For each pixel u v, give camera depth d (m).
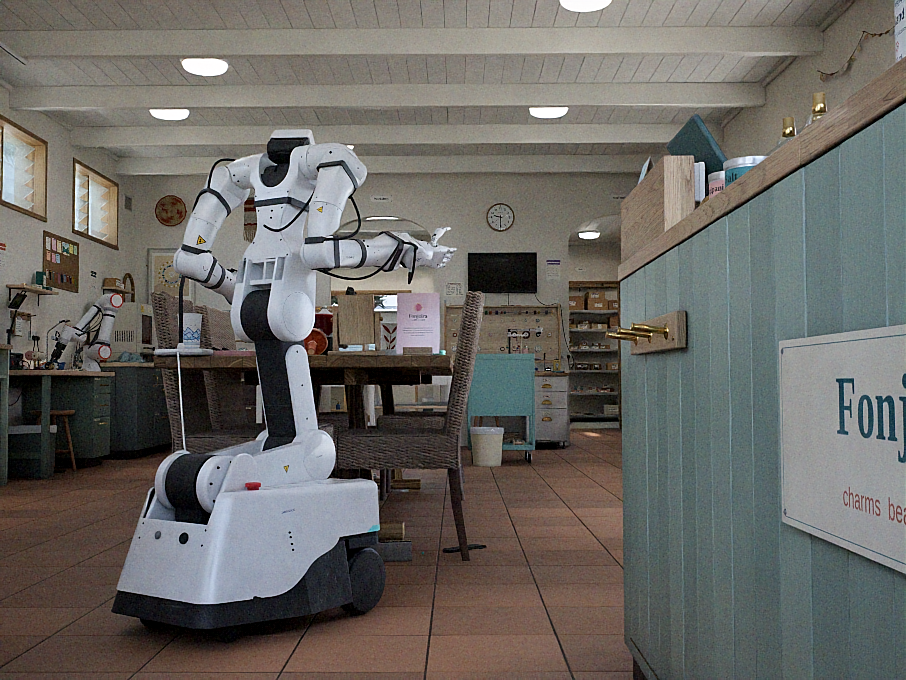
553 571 3.468
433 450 3.673
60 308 8.630
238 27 6.416
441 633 2.612
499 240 10.609
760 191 1.207
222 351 3.475
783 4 6.056
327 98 7.631
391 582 3.285
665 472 1.768
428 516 4.918
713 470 1.434
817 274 1.021
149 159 10.046
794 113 6.971
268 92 7.636
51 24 6.351
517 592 3.121
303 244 2.736
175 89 7.642
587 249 14.484
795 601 1.088
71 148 8.889
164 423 9.562
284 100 7.633
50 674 2.253
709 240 1.452
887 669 0.856
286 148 2.944
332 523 2.699
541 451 9.593
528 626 2.684
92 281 9.387
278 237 2.865
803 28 6.415
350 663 2.334
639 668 2.130
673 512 1.701
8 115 7.641
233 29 6.441
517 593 3.106
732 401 1.338
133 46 6.439
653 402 1.877
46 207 8.314
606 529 4.459
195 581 2.467
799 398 1.046
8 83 7.590
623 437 2.218
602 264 14.473
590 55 6.469
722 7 6.101
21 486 6.440
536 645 2.489
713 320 1.431
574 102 7.617
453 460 3.675
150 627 2.687
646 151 9.897
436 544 4.059
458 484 3.688
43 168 8.299
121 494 5.951
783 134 1.302
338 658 2.377
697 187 1.819
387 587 3.205
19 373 6.951
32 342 8.058
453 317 10.552
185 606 2.464
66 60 7.057
